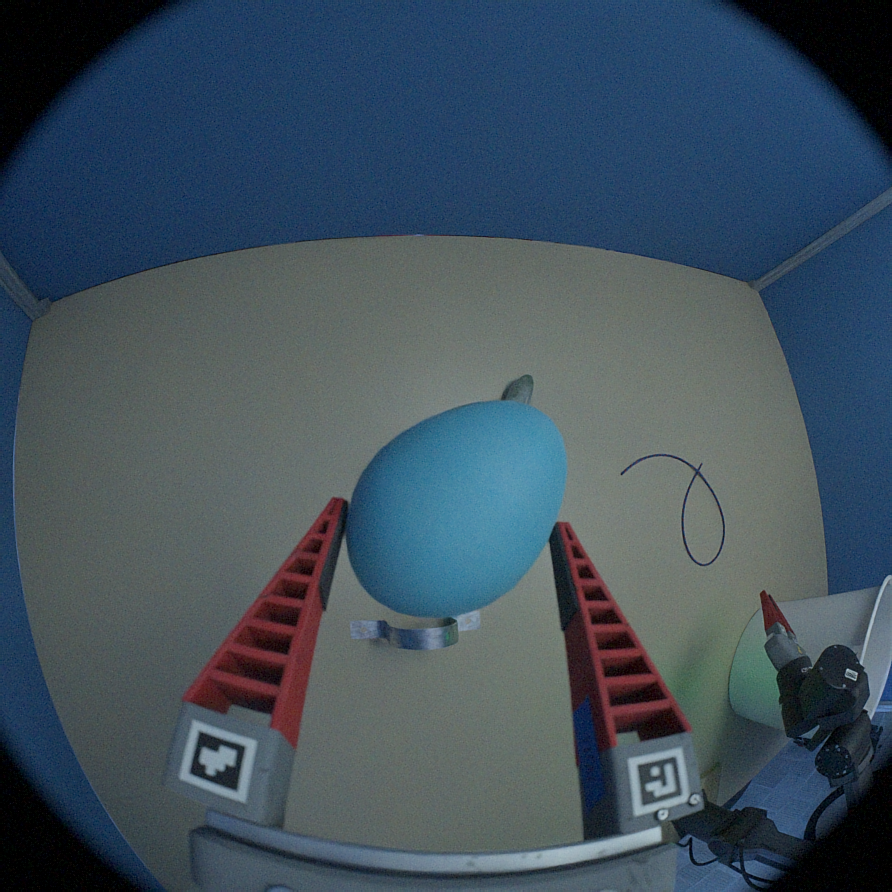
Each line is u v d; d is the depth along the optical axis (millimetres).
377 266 482
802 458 660
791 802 884
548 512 117
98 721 272
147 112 188
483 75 265
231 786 52
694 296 644
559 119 328
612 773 65
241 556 376
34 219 208
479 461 109
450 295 499
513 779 390
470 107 306
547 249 562
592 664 89
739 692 469
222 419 398
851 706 179
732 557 542
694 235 560
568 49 229
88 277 352
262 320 430
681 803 55
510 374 496
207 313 414
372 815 340
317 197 395
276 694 72
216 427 394
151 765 281
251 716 339
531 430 119
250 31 156
